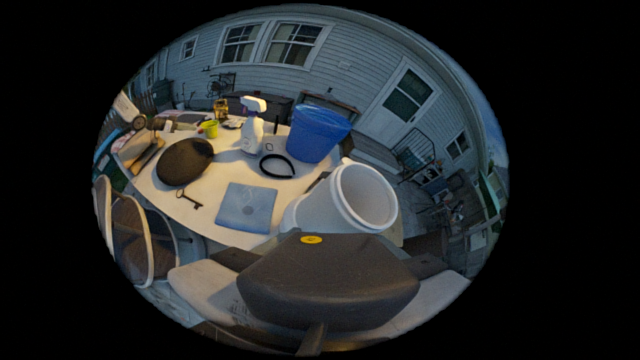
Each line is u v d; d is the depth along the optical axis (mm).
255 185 387
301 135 403
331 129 349
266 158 458
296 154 492
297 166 495
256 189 371
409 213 1653
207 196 308
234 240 262
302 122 354
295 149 473
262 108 278
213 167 374
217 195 322
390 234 495
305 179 465
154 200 207
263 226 300
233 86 1475
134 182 173
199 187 313
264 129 602
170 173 238
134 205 163
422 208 1954
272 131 608
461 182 1521
